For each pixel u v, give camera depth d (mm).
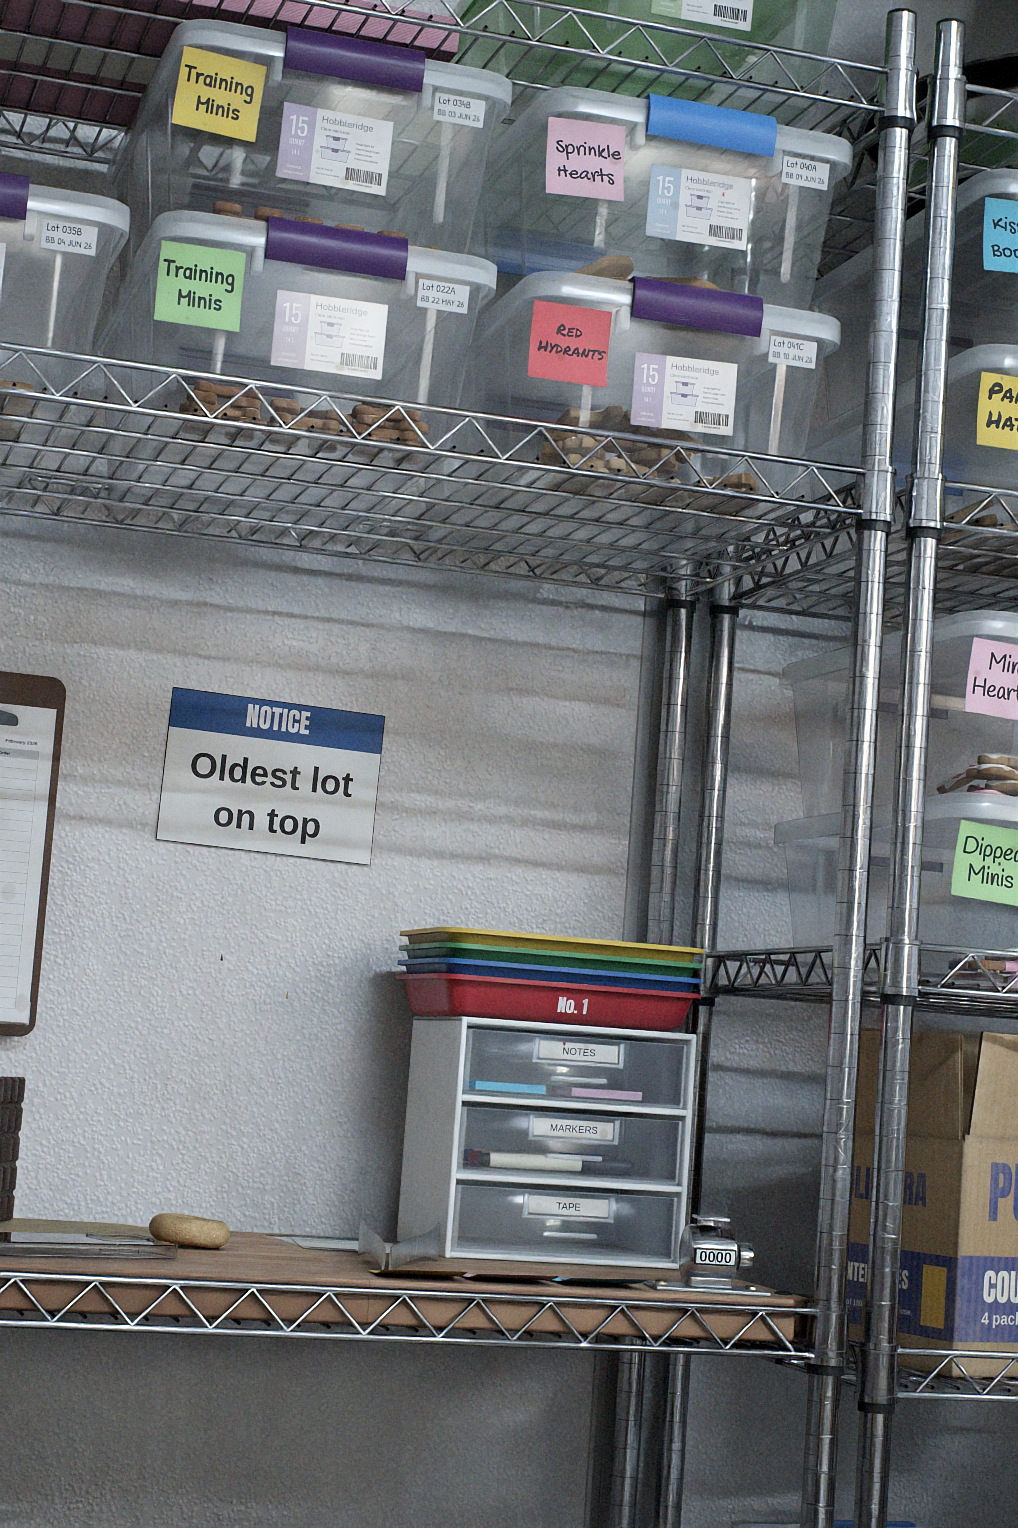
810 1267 2500
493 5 2013
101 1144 2312
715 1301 1977
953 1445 2527
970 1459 2531
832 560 2254
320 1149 2370
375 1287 1896
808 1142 2511
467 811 2440
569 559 2365
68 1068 2310
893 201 2095
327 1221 2366
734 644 2486
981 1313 2103
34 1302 1824
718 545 2396
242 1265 1949
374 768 2416
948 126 2114
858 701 2049
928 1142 2139
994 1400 2031
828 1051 2025
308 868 2390
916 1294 2129
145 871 2346
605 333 2043
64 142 2384
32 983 2285
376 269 1978
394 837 2417
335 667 2415
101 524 2329
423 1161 2266
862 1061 2215
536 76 2102
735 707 2529
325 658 2413
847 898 2031
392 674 2430
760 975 2317
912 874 2046
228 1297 1869
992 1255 2113
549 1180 2200
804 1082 2515
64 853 2326
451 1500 2376
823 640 2563
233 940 2364
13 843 2289
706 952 2441
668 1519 2385
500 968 2208
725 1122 2487
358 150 2002
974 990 2058
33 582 2339
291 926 2381
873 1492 1991
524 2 2021
